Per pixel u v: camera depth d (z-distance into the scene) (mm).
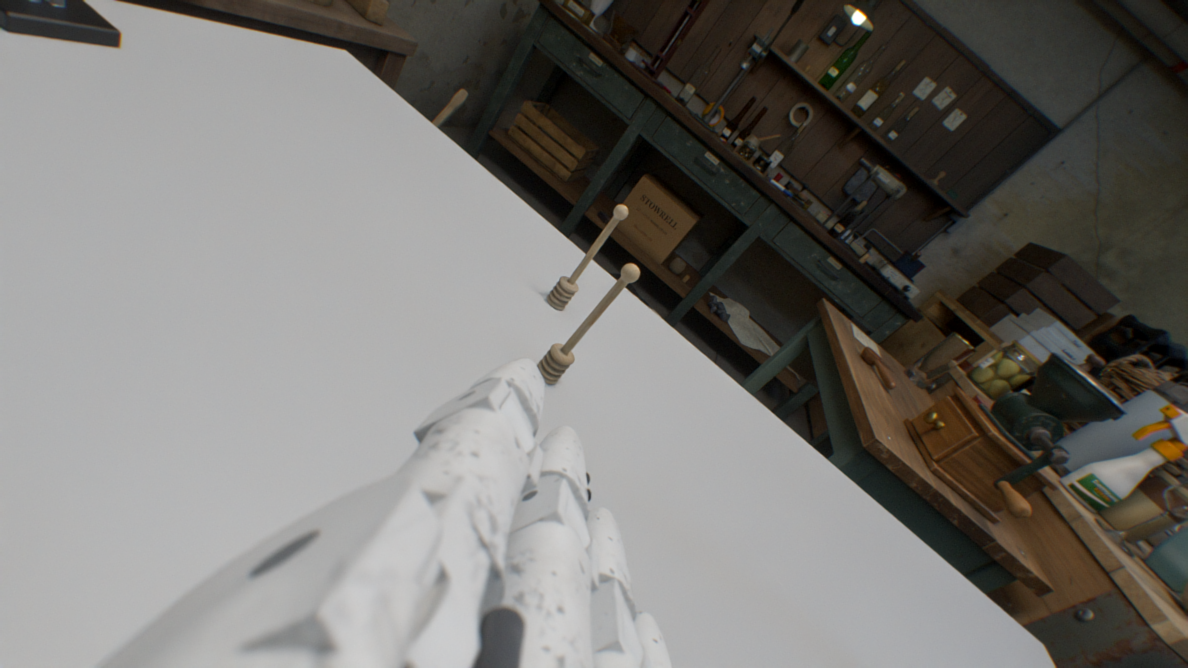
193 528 176
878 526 539
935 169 2431
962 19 2215
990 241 2506
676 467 385
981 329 2292
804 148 2571
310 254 308
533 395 88
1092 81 2160
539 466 71
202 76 371
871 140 2446
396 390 274
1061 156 2290
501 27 2512
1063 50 2152
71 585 147
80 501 162
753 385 1341
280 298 270
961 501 692
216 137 332
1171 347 1876
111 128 282
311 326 270
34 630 137
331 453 226
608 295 324
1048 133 2246
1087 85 2171
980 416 693
